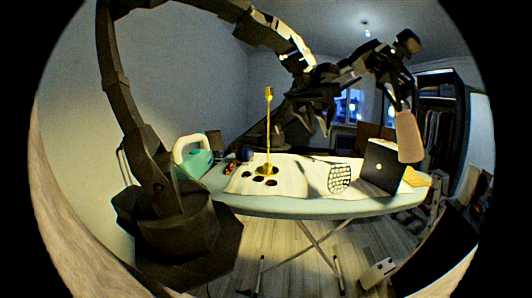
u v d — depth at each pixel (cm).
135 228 15.0
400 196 24.8
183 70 91.0
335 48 189.9
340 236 101.9
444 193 43.8
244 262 84.1
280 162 52.8
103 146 36.0
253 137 76.6
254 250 96.1
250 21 13.9
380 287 38.5
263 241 105.8
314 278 66.7
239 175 41.4
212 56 130.4
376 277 38.7
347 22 99.9
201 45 103.9
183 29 71.0
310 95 26.0
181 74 90.0
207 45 113.9
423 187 25.0
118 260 9.5
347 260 74.9
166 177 11.5
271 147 69.6
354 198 28.0
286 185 36.1
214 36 121.0
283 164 50.9
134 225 14.6
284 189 34.0
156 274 9.4
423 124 119.0
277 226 123.7
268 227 122.6
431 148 89.3
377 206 23.7
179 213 13.1
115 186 43.6
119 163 47.3
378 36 97.4
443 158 70.2
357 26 99.4
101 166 34.8
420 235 58.9
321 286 58.9
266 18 14.9
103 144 35.9
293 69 22.6
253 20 13.8
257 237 110.2
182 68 89.0
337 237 101.5
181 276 10.6
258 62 277.0
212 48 125.4
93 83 21.5
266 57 269.9
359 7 60.7
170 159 14.6
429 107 100.1
